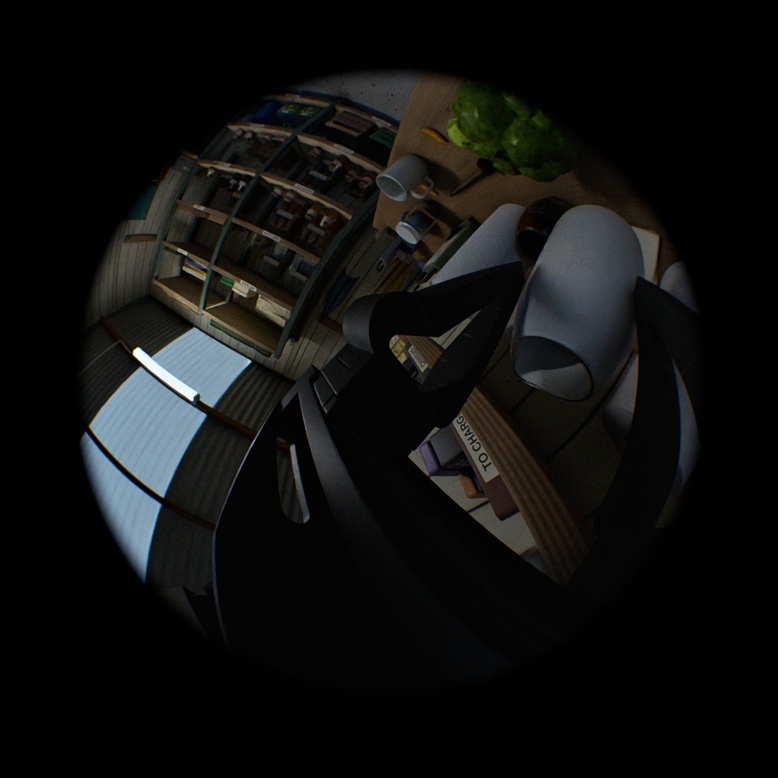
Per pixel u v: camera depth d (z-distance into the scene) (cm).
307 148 32.3
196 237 51.5
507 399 30.0
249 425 105.6
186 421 64.0
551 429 20.1
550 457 18.8
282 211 63.6
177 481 39.4
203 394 85.1
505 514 8.4
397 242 54.6
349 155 39.4
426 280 34.3
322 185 59.3
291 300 102.3
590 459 12.5
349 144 41.6
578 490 12.0
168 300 68.4
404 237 36.1
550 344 7.0
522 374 7.6
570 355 6.1
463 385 5.7
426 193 19.8
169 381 55.8
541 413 22.8
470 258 19.7
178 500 33.1
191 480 48.0
